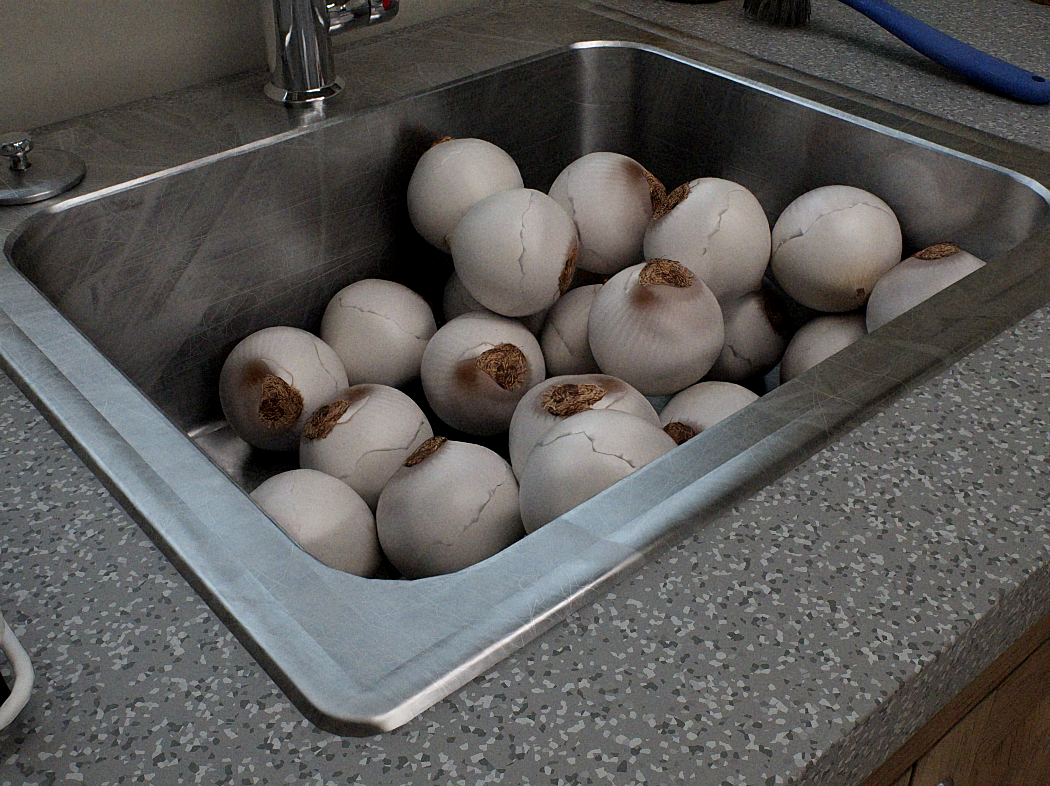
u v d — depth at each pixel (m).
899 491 0.439
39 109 0.734
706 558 0.411
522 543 0.416
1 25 0.698
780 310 0.754
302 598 0.395
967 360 0.509
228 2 0.784
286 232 0.743
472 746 0.348
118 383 0.501
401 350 0.739
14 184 0.646
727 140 0.807
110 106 0.763
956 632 0.382
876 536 0.419
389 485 0.595
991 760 0.681
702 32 0.862
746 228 0.686
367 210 0.777
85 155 0.694
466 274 0.704
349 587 0.399
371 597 0.395
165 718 0.358
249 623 0.384
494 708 0.359
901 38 0.793
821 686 0.364
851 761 0.365
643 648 0.378
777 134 0.772
